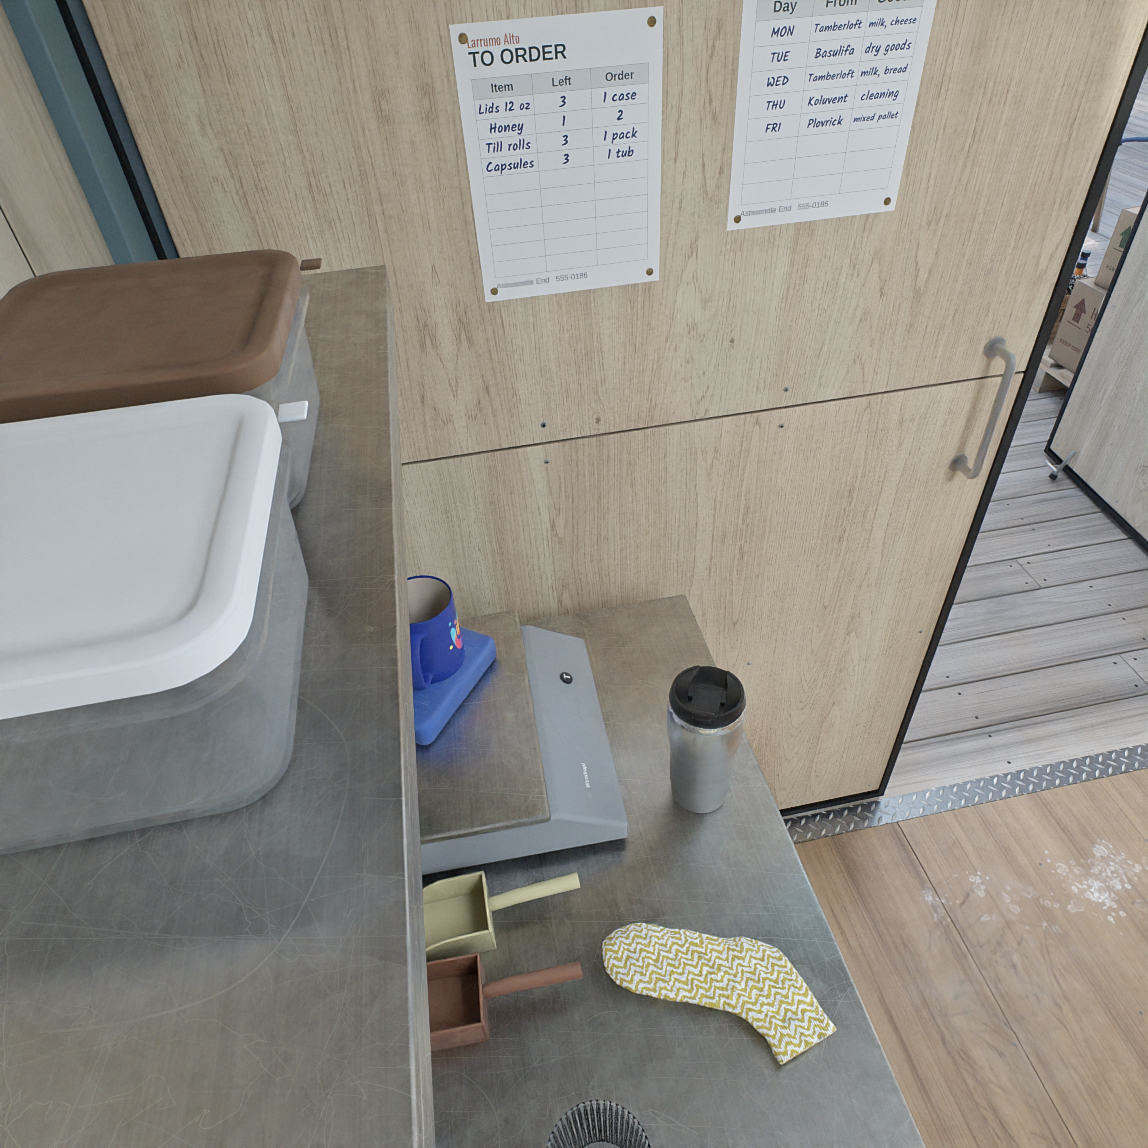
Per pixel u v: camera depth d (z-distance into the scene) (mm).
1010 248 1054
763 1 816
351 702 377
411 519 1148
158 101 773
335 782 344
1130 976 1626
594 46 813
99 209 756
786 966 798
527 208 902
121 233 773
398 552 470
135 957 292
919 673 1643
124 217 780
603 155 881
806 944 829
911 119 921
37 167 663
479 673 972
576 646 1094
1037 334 1152
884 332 1100
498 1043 773
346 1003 276
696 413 1126
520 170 875
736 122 886
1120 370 2569
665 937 825
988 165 975
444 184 870
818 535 1329
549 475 1145
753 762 997
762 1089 734
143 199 830
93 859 322
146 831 331
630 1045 766
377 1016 273
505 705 951
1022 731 2082
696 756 862
